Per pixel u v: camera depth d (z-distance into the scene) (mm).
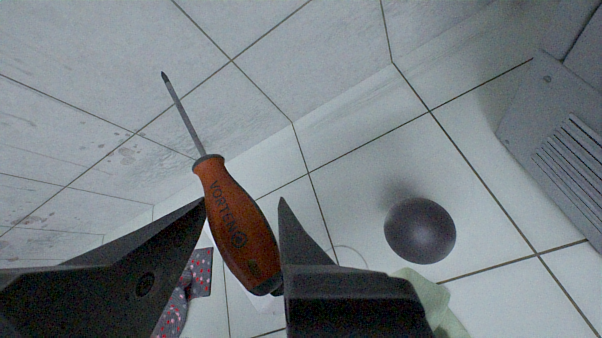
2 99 269
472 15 342
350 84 397
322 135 393
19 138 315
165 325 398
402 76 361
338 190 345
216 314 369
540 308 213
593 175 166
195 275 410
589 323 197
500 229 245
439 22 341
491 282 234
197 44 276
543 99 174
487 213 254
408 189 300
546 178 216
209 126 390
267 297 267
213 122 385
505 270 232
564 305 207
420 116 326
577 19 126
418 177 300
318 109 416
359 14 299
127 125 345
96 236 605
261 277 102
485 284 236
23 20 217
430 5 315
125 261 74
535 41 291
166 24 250
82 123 322
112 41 250
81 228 552
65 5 216
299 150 404
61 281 56
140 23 243
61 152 353
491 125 282
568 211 209
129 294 77
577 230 219
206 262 409
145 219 545
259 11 264
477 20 335
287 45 308
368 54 355
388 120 346
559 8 132
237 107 372
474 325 229
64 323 58
